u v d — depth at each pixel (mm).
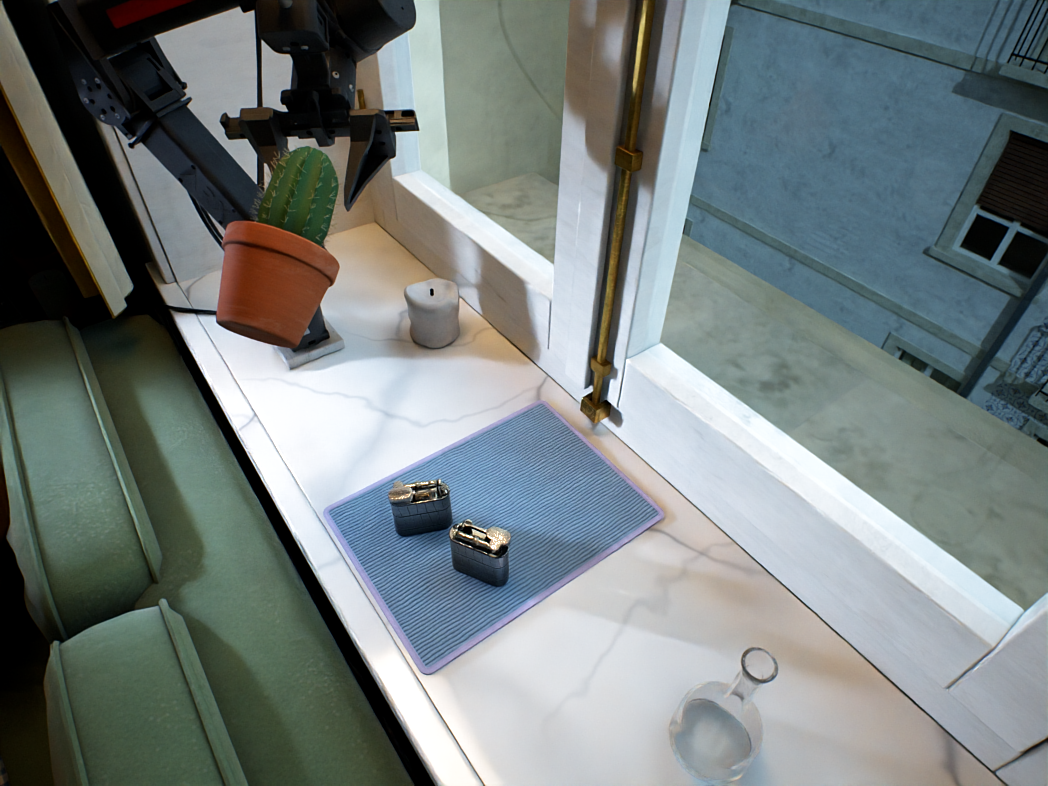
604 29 511
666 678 568
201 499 792
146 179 880
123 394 925
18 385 865
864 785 507
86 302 1436
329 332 885
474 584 627
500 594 620
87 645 608
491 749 523
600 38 518
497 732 532
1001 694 471
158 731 557
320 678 643
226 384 829
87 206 836
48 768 863
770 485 585
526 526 677
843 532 536
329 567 641
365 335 907
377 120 547
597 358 713
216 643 661
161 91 695
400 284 1000
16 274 1512
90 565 679
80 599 668
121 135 832
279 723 607
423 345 885
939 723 541
